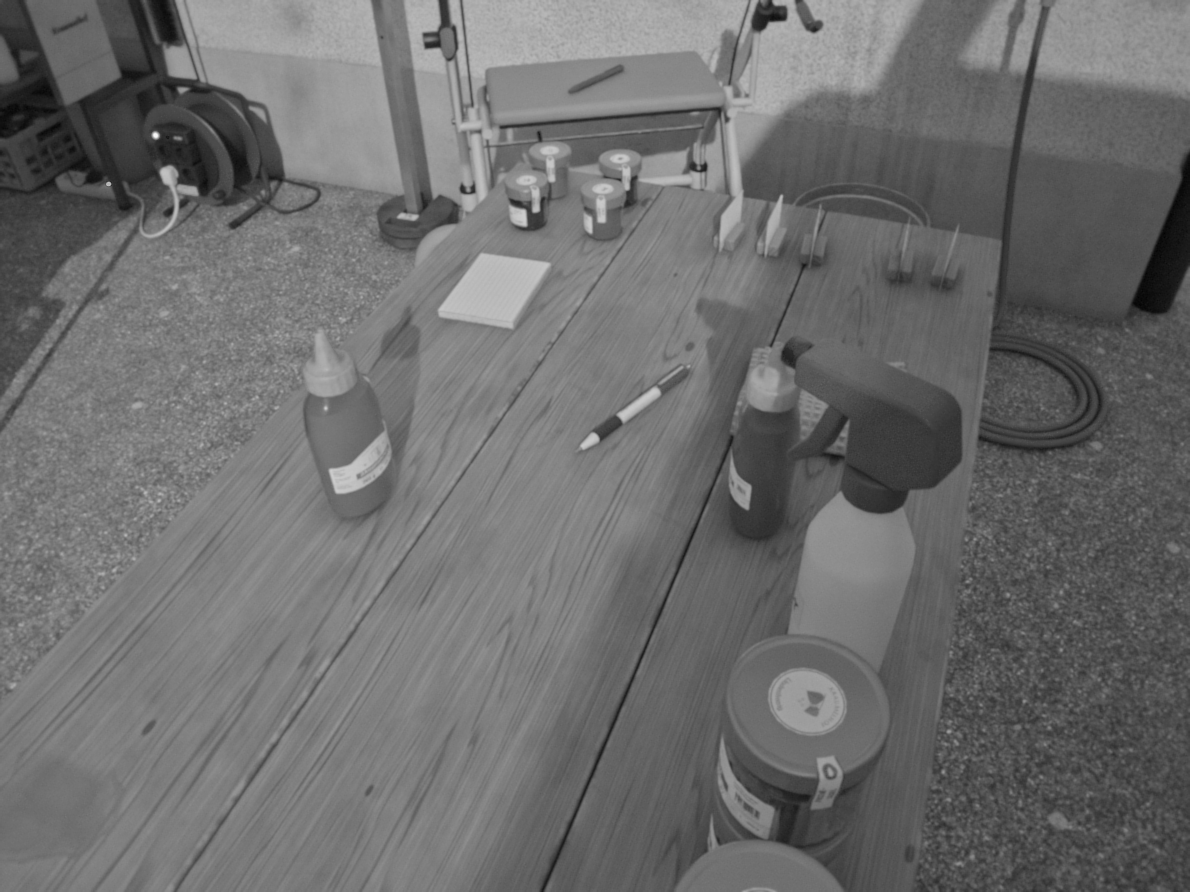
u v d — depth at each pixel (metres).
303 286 2.282
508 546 0.660
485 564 0.648
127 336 2.147
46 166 2.748
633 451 0.729
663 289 0.895
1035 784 1.290
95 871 0.493
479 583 0.636
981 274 0.904
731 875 0.337
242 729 0.556
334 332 2.135
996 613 1.510
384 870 0.492
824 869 0.337
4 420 1.934
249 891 0.484
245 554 0.660
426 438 0.746
